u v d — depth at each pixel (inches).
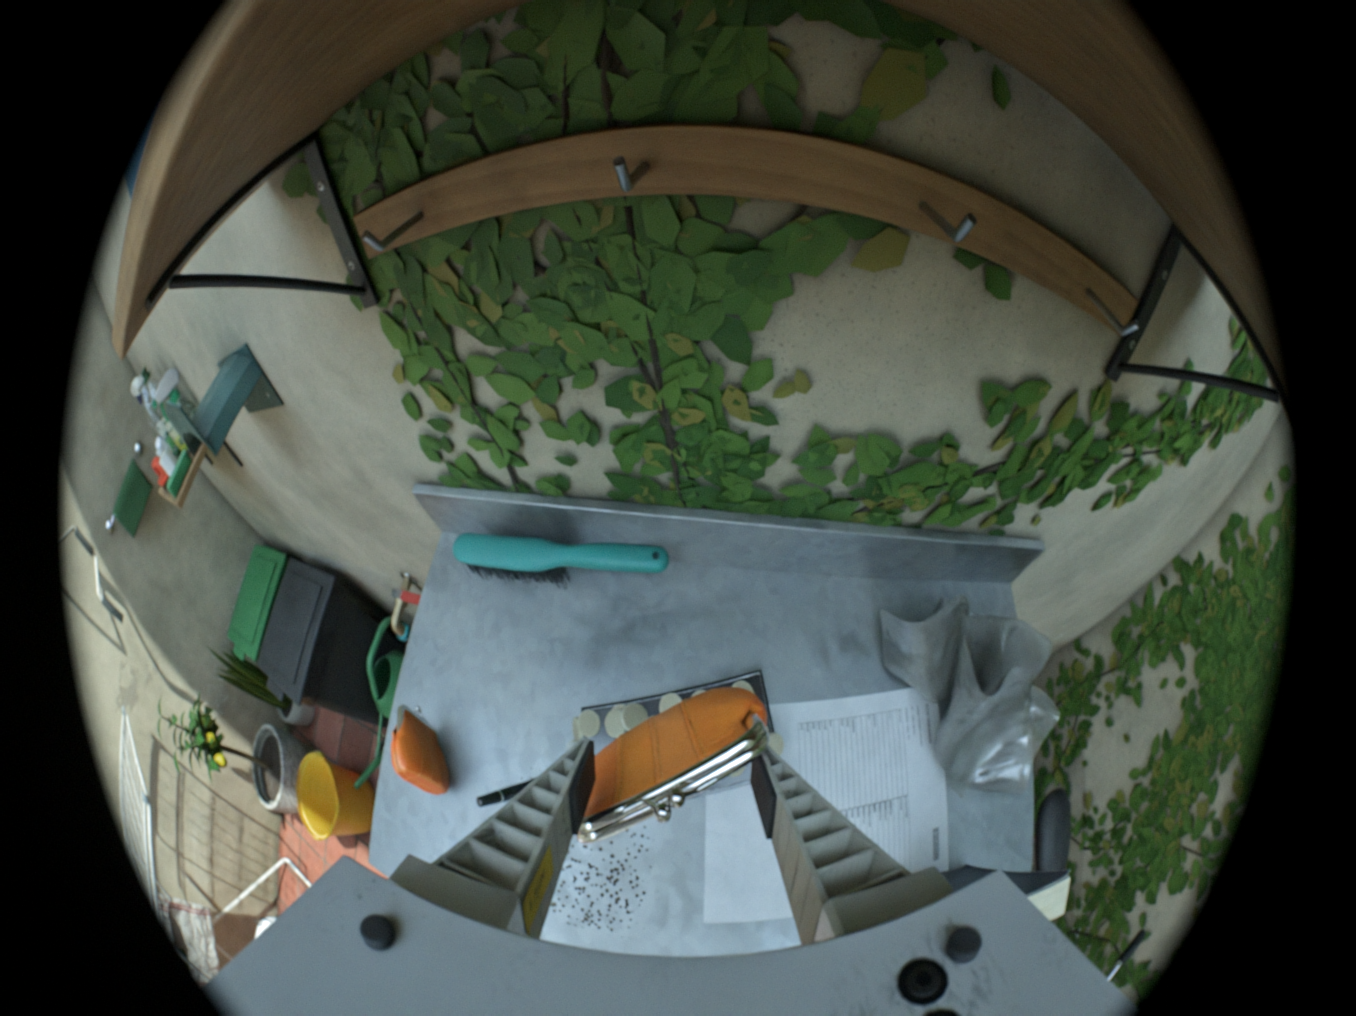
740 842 13.27
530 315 10.36
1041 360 8.38
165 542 17.58
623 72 5.64
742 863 12.82
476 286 9.86
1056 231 5.45
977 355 9.15
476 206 7.43
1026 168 4.79
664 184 7.09
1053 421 9.58
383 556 28.64
